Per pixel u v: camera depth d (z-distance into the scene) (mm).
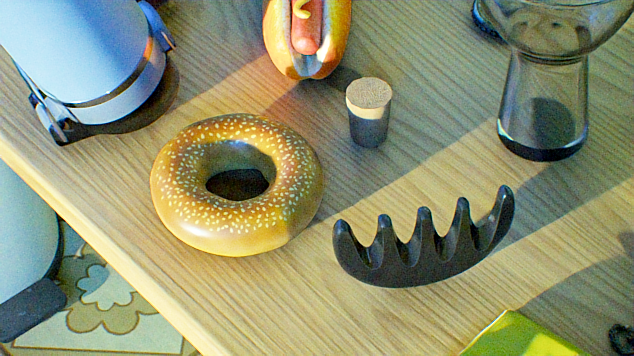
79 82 1004
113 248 1001
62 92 1015
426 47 1111
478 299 967
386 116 1035
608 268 980
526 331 938
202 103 1080
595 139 1050
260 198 981
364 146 1050
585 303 963
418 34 1119
